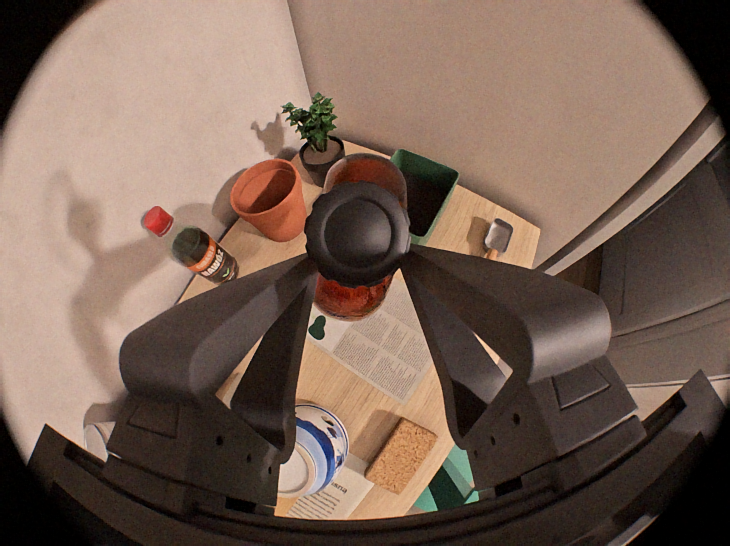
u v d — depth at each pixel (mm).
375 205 70
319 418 288
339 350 384
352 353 381
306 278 88
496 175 429
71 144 147
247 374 66
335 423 311
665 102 114
